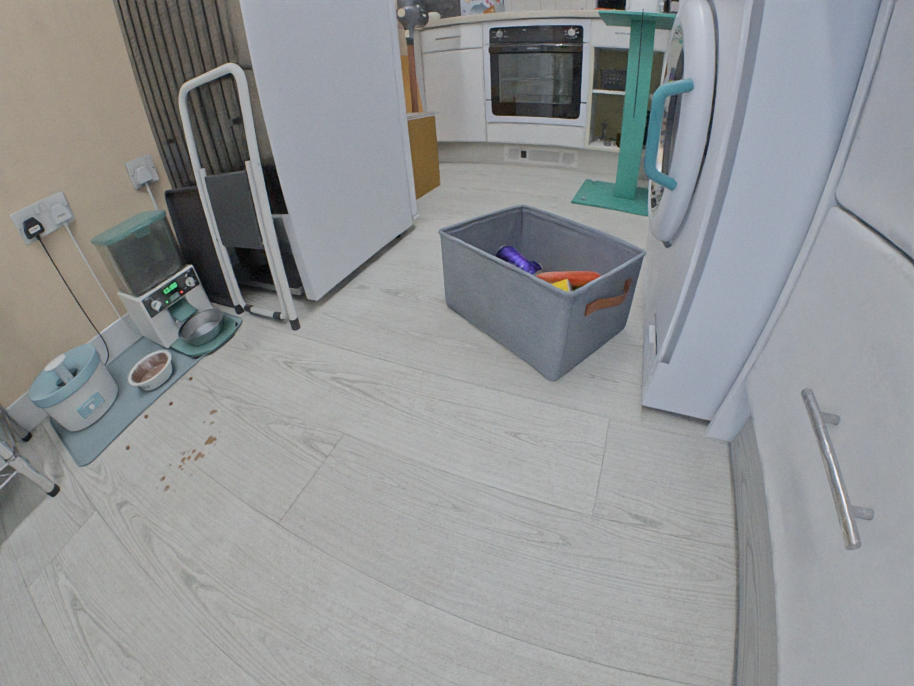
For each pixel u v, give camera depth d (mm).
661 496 487
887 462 162
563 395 663
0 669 239
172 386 735
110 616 342
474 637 365
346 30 719
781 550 255
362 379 727
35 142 507
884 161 187
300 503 516
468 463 566
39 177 541
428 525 487
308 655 345
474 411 649
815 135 263
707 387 520
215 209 757
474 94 1868
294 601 398
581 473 535
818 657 156
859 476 187
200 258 966
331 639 363
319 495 527
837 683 130
